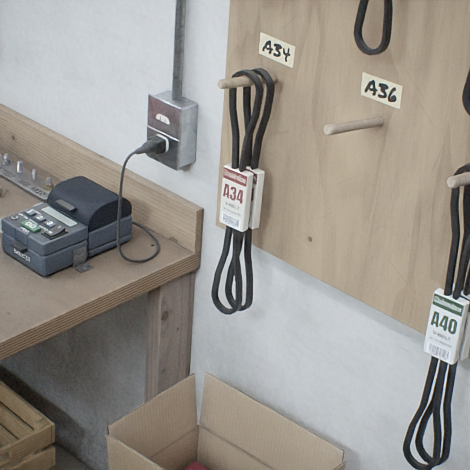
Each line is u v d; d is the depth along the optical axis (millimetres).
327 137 1875
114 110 2264
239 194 1943
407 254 1836
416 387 1941
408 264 1841
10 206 2311
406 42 1710
